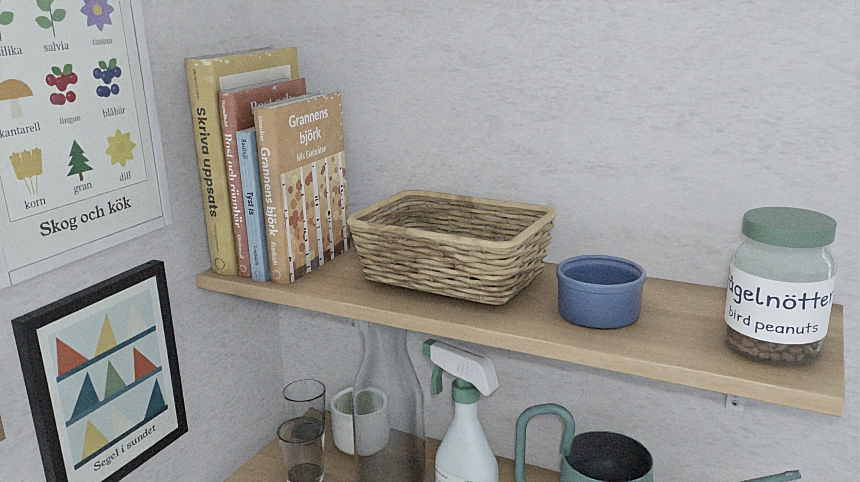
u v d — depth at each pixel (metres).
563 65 0.857
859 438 0.841
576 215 0.906
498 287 0.786
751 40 0.766
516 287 0.807
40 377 0.792
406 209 0.953
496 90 0.902
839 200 0.776
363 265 0.869
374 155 1.008
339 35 0.975
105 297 0.852
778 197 0.800
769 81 0.770
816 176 0.778
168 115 0.924
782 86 0.766
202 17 0.954
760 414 0.882
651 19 0.801
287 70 0.960
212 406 1.068
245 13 1.023
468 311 0.808
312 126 0.893
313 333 1.157
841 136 0.757
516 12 0.863
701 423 0.918
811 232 0.640
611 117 0.852
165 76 0.912
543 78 0.872
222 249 0.913
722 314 0.786
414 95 0.953
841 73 0.740
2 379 0.775
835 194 0.775
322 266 0.944
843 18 0.726
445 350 0.890
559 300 0.786
